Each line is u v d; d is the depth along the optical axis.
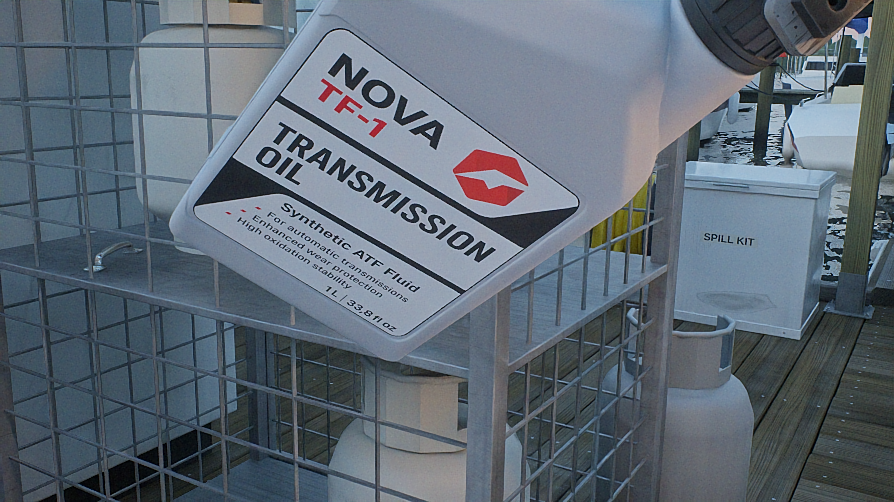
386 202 0.350
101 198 1.621
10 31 1.426
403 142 0.323
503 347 0.824
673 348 1.541
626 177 0.310
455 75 0.293
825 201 3.083
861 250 3.214
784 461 2.034
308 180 0.351
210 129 0.976
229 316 0.998
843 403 2.392
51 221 1.167
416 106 0.308
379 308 0.406
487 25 0.276
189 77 1.184
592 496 1.166
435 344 0.902
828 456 2.064
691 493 1.542
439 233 0.357
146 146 1.243
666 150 1.261
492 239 0.352
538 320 0.993
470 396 0.835
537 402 2.362
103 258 1.263
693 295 3.114
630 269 1.251
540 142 0.306
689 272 3.107
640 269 1.252
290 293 0.412
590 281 1.177
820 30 0.252
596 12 0.271
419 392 1.128
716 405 1.536
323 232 0.374
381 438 1.171
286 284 0.408
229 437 1.055
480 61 0.286
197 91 1.187
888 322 3.170
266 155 0.345
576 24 0.273
